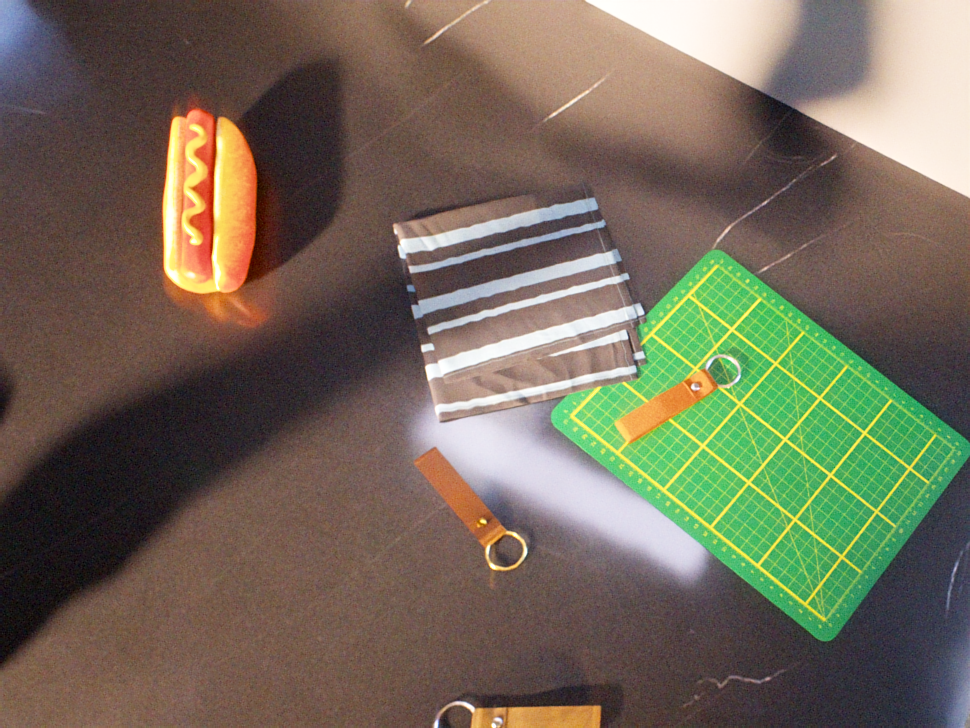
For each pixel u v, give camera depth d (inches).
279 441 27.83
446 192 31.30
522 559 27.58
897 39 29.34
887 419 30.92
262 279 29.37
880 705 27.94
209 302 28.89
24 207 29.02
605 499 28.71
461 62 33.02
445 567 27.35
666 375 30.24
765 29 31.63
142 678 25.34
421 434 28.52
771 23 31.25
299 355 28.76
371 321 29.45
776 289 32.01
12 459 26.67
